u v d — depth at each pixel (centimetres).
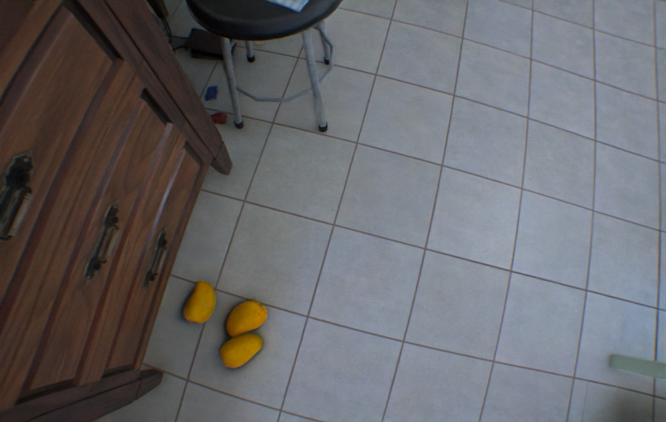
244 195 99.0
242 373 87.1
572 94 109.2
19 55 29.9
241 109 105.9
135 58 46.6
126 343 64.0
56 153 37.8
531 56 113.0
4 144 31.0
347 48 111.9
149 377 77.2
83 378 52.0
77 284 46.9
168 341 88.8
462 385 86.5
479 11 117.5
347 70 109.7
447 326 90.4
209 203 98.3
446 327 90.4
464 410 84.8
